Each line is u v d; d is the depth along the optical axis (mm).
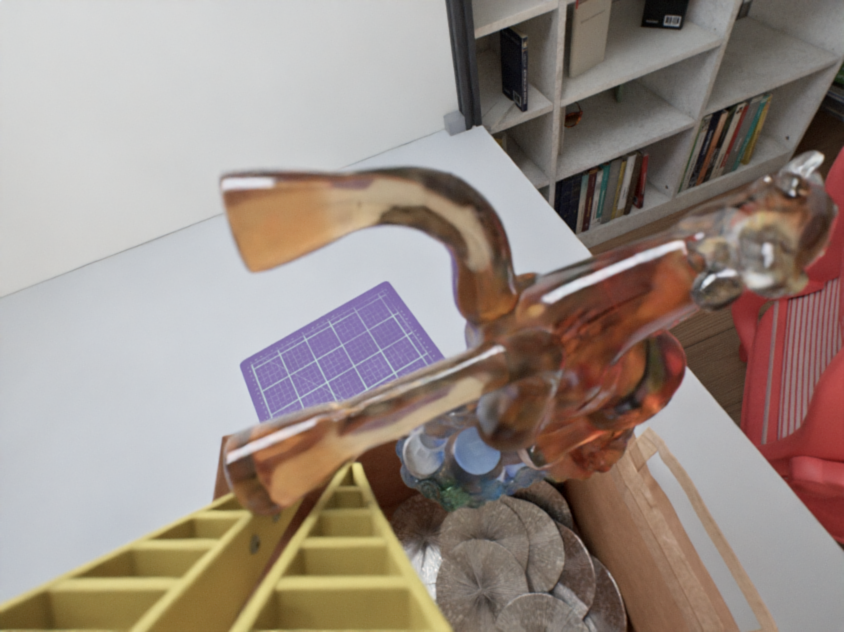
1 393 870
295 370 771
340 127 1010
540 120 1339
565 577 494
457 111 1067
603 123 1540
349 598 59
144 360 850
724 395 1352
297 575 68
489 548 518
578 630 466
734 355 1416
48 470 751
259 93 905
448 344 747
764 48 1571
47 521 698
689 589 283
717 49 1292
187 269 977
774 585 494
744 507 540
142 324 906
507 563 509
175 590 60
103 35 761
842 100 1681
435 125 1083
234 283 925
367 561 69
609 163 1496
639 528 337
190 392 788
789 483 700
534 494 544
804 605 480
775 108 1741
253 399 753
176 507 672
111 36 765
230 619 71
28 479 748
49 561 661
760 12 1655
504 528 525
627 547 383
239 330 849
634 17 1412
